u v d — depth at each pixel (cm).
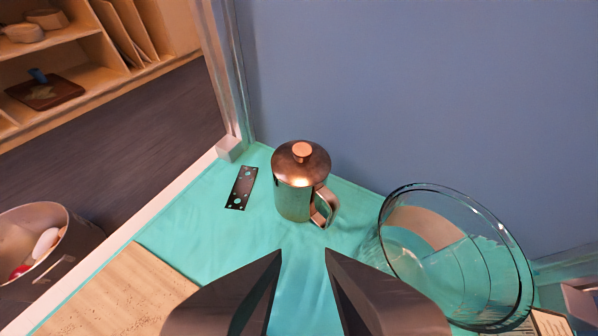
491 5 17.0
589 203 23.5
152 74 205.2
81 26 157.2
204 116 176.3
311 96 31.4
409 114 26.3
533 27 16.7
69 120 163.7
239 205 35.9
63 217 104.3
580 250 27.2
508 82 19.7
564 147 21.1
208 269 29.6
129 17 182.6
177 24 202.1
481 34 18.4
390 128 28.8
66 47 182.8
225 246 31.8
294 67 29.4
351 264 10.0
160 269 28.5
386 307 6.2
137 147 150.3
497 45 18.4
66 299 26.5
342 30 23.3
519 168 24.5
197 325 5.8
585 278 25.8
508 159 24.4
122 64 177.5
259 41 29.2
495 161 25.2
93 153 144.6
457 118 24.0
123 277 27.7
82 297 26.1
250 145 45.4
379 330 5.9
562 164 22.2
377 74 24.8
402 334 5.7
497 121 22.3
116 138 154.7
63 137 152.2
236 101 35.1
